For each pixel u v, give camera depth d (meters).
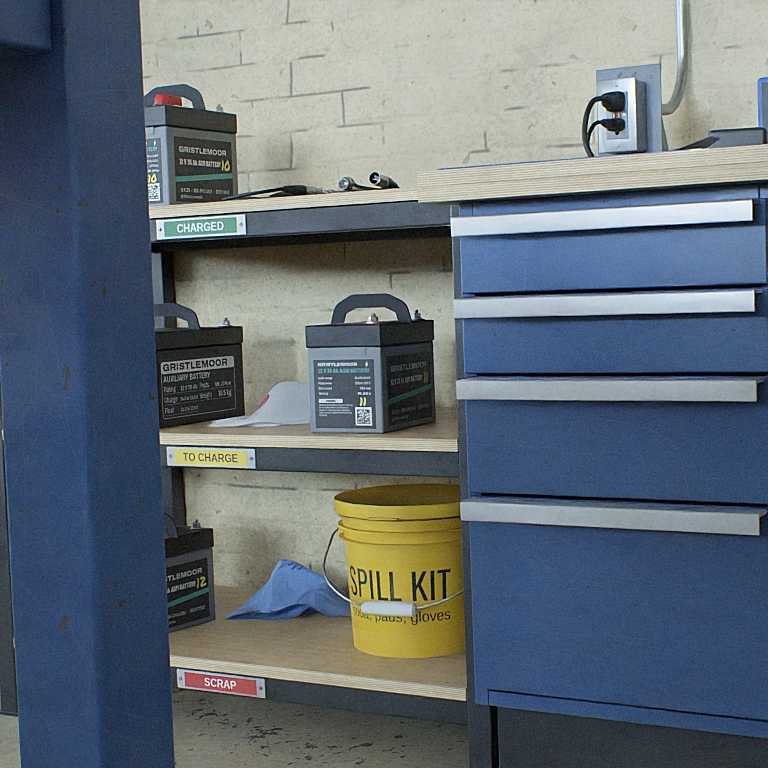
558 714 1.911
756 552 1.707
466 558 2.136
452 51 2.645
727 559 1.725
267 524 2.917
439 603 2.303
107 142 0.561
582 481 1.807
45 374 0.560
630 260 1.757
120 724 0.568
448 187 1.828
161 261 2.946
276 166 2.846
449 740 2.371
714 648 1.740
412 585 2.322
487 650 1.888
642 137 2.176
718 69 2.413
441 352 2.700
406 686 2.201
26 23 0.534
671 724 1.790
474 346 1.866
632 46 2.481
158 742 0.588
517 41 2.583
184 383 2.522
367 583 2.354
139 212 0.578
